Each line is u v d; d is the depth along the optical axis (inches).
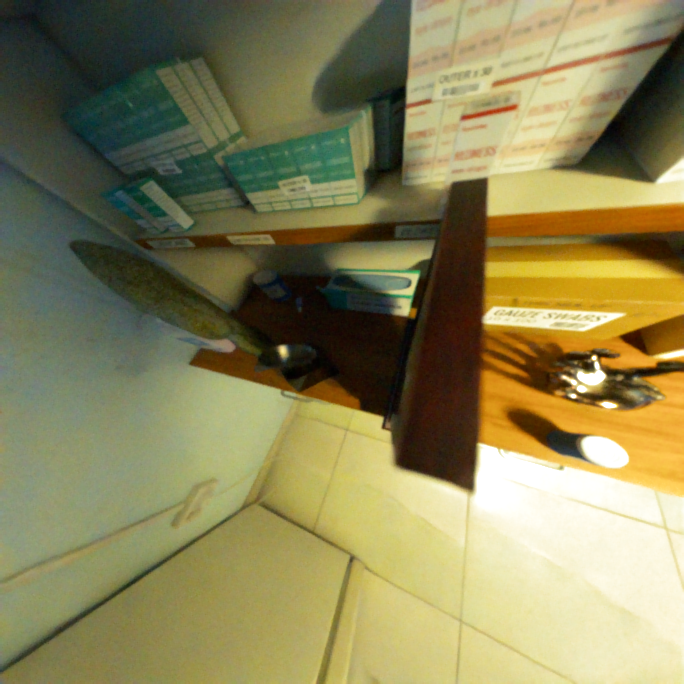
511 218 6.56
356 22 7.34
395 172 10.20
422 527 33.24
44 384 13.11
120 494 18.63
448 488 35.11
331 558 30.70
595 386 10.90
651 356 12.07
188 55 8.40
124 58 9.80
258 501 40.56
